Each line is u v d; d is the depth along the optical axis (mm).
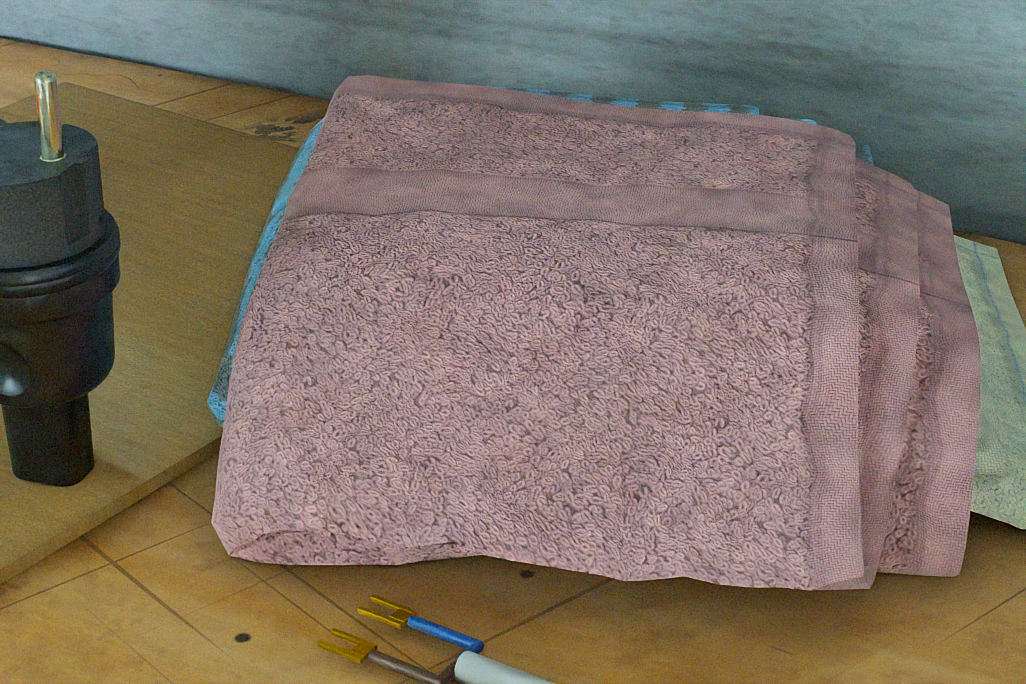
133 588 427
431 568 434
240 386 434
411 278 438
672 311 428
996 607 418
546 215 456
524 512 413
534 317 429
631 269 436
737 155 488
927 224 502
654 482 415
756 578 408
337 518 415
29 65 714
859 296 436
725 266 436
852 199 472
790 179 477
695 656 405
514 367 424
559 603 422
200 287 545
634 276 434
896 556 418
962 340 438
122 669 402
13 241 415
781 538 408
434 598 424
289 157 625
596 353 424
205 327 524
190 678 399
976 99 572
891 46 578
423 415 423
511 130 500
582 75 634
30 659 404
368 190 474
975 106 573
